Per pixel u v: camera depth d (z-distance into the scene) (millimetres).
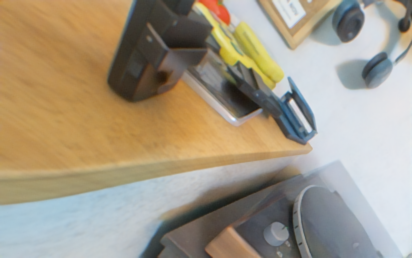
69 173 67
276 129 315
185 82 162
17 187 58
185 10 85
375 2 333
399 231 599
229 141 184
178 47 103
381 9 339
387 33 360
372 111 439
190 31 101
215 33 235
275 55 392
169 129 125
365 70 339
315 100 436
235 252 161
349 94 425
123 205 130
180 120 138
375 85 372
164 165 116
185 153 130
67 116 73
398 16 343
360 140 474
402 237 609
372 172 513
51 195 68
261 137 252
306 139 388
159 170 117
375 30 359
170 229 263
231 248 159
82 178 74
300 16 344
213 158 160
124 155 90
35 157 60
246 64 277
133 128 101
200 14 107
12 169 55
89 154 75
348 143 480
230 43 249
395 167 501
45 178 62
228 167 227
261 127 267
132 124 101
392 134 462
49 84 73
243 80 212
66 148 69
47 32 82
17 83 66
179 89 151
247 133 224
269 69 318
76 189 76
